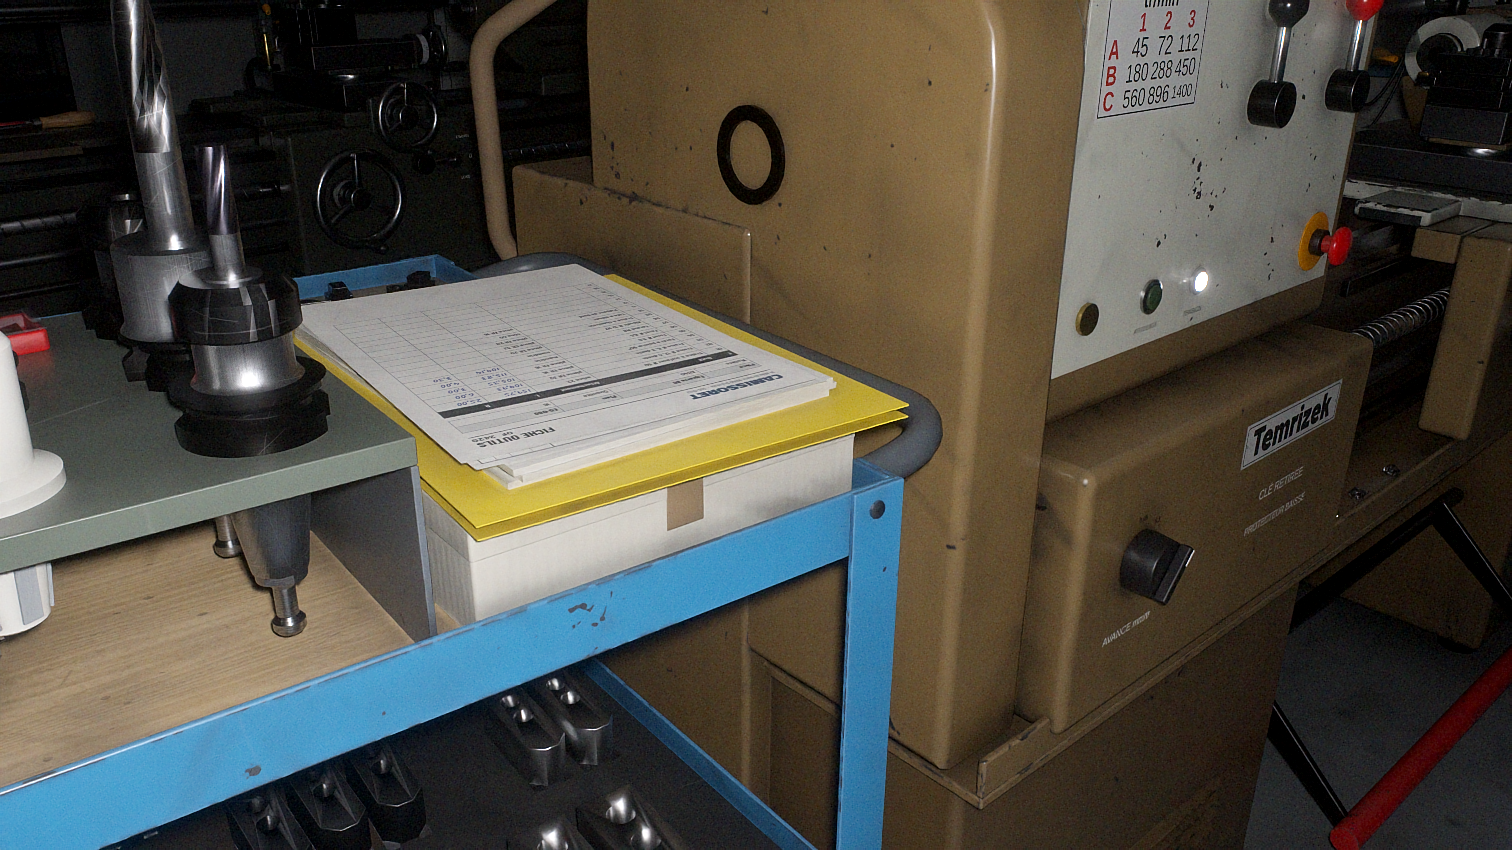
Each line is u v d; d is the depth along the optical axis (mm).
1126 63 915
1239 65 1032
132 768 471
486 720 1017
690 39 990
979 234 821
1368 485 1567
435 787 966
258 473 479
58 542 439
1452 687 2148
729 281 1026
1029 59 793
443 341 722
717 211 1021
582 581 600
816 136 910
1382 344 1509
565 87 2773
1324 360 1201
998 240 827
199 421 492
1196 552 1112
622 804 876
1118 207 969
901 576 965
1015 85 789
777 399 656
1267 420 1131
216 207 477
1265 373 1159
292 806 925
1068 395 1009
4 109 8732
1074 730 1071
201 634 579
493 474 573
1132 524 1006
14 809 448
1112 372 1048
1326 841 1780
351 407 546
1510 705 2099
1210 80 1007
